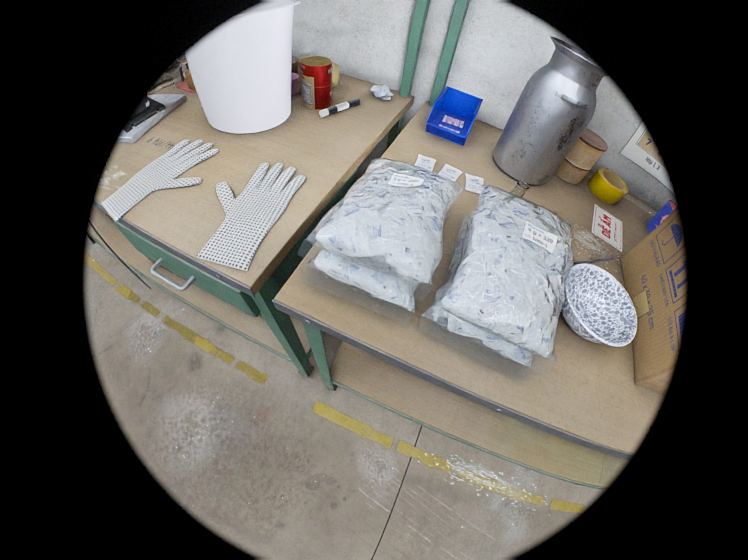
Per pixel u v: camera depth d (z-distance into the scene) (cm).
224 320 99.6
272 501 87.2
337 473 95.7
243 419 100.1
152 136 54.4
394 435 105.7
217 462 90.5
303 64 57.8
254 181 49.2
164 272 105.5
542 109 48.7
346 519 87.9
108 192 44.2
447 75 69.2
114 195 43.2
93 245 126.3
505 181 62.0
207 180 48.8
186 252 40.2
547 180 62.8
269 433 99.2
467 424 93.1
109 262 123.4
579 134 51.1
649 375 36.6
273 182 50.2
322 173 53.9
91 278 116.5
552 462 89.0
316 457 97.5
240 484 88.2
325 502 89.9
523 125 53.7
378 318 39.3
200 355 109.7
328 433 102.6
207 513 79.8
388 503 92.6
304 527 84.4
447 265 46.3
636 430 35.1
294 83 67.5
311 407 106.7
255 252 42.1
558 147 53.0
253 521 82.3
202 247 41.1
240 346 114.6
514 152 58.4
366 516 89.3
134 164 48.9
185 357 108.0
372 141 62.4
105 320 108.1
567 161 63.9
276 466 93.6
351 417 107.0
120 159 49.4
